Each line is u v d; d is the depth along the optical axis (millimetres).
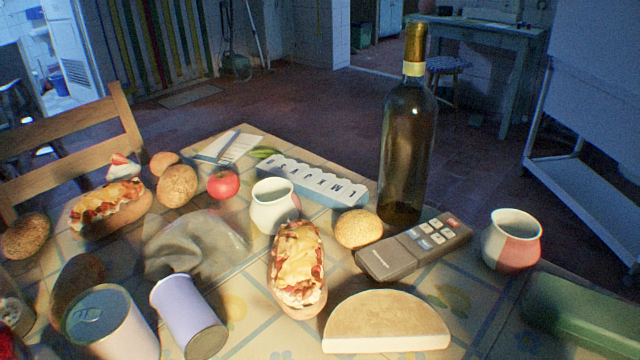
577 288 363
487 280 434
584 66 1337
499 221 469
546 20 2144
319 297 379
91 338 281
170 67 3341
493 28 1995
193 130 2618
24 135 774
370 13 4593
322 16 3554
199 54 3515
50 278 451
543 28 2035
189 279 403
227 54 3787
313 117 2724
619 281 1249
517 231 476
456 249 485
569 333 338
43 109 2867
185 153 756
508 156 2132
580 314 333
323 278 402
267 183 544
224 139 794
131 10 2841
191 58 3472
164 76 3328
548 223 1585
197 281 452
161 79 3318
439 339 348
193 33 3372
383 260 444
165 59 3262
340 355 360
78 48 2866
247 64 3627
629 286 1203
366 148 2273
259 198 561
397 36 5137
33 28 3657
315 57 3895
